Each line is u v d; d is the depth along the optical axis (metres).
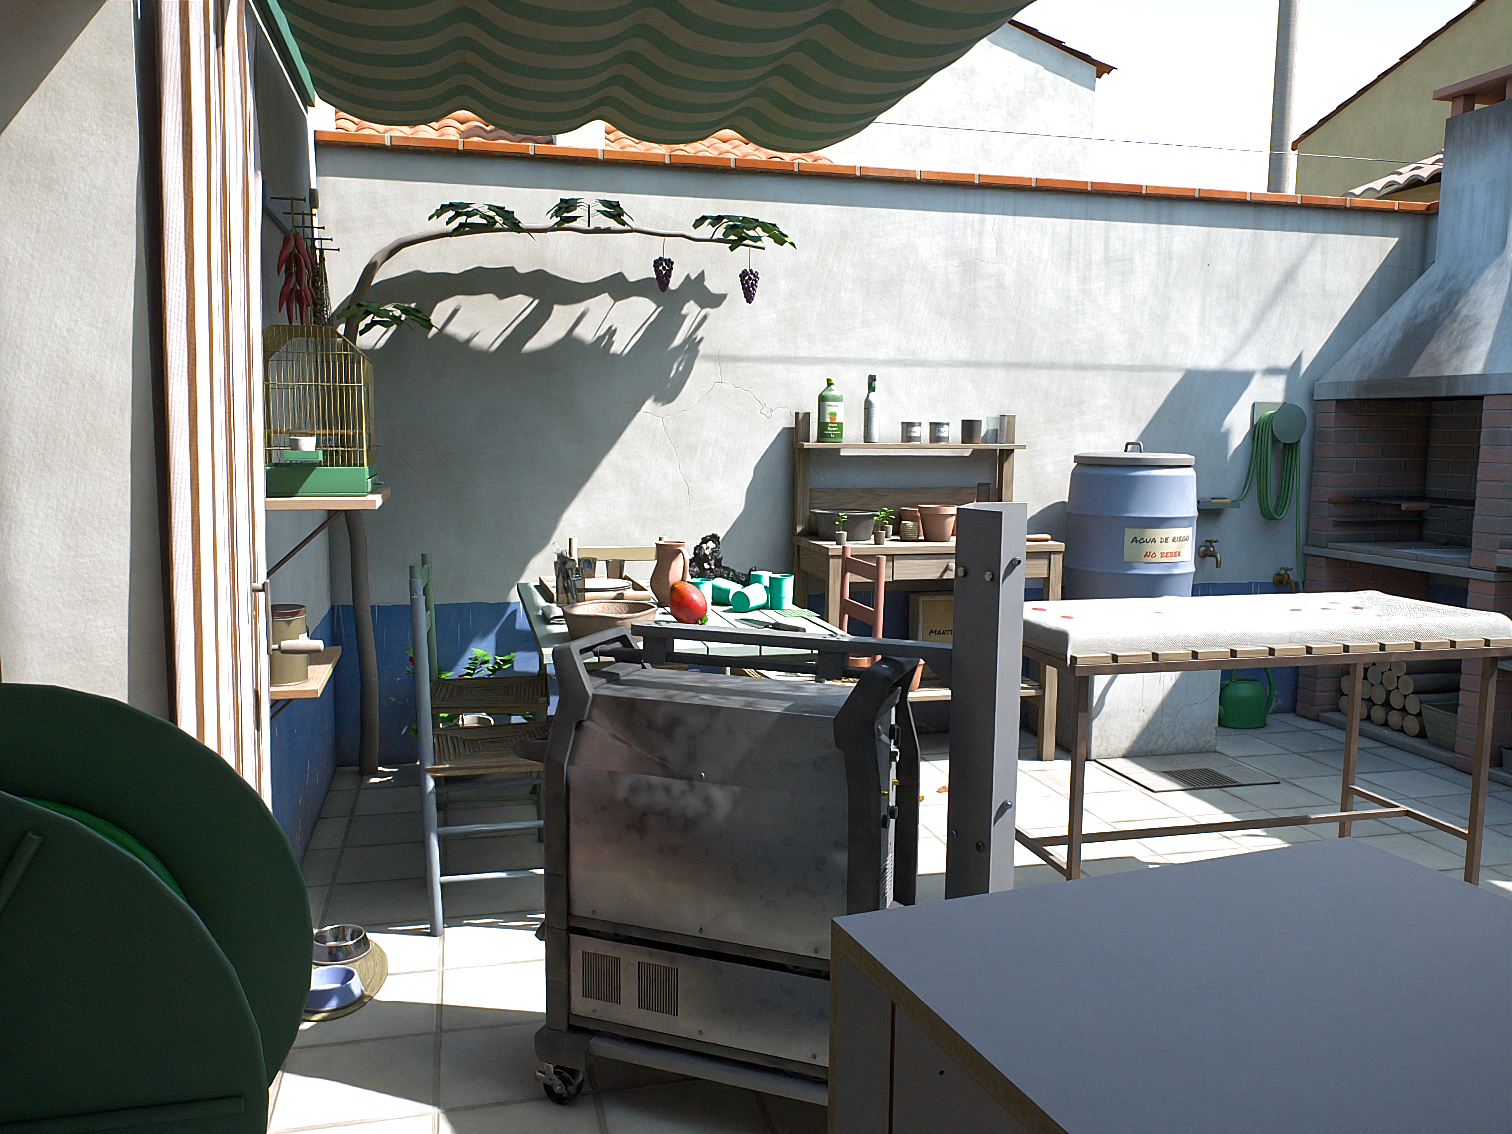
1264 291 5.120
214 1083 0.554
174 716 1.898
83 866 0.529
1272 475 5.241
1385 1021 0.847
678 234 4.412
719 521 4.655
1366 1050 0.807
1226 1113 0.731
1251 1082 0.766
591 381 4.468
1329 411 5.114
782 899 2.039
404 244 4.173
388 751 4.451
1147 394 5.043
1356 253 5.209
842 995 1.014
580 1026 2.251
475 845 3.600
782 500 4.707
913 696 4.424
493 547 4.454
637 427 4.532
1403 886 1.101
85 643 1.884
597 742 2.148
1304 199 5.074
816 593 4.789
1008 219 4.796
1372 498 5.006
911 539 4.480
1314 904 1.057
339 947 2.784
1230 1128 0.715
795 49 3.344
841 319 4.676
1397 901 1.065
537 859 3.488
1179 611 2.945
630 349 4.489
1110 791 4.199
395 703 4.436
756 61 3.280
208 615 1.916
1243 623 2.912
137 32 1.825
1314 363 5.224
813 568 4.500
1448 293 4.708
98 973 0.536
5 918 0.524
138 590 1.894
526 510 4.467
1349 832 3.401
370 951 2.855
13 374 1.814
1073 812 2.669
